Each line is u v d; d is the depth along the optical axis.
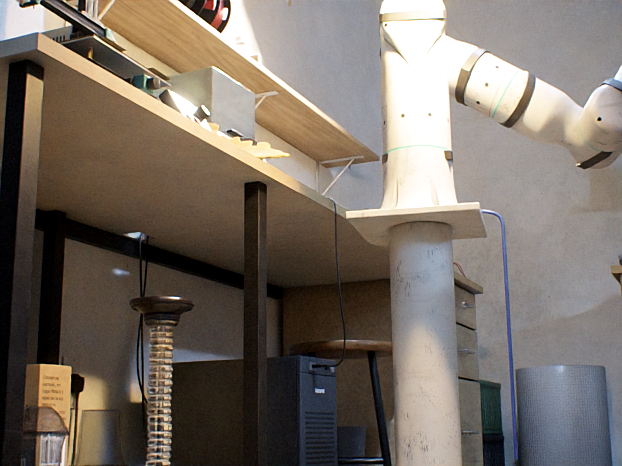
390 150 1.606
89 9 1.874
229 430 2.099
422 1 1.628
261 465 1.732
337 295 3.068
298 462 2.006
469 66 1.673
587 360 4.050
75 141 1.592
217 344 2.775
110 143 1.605
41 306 2.019
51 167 1.741
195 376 2.170
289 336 3.112
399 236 1.568
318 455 2.079
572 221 4.203
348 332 3.025
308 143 3.392
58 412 1.484
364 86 4.240
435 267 1.540
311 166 3.575
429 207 1.499
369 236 1.668
